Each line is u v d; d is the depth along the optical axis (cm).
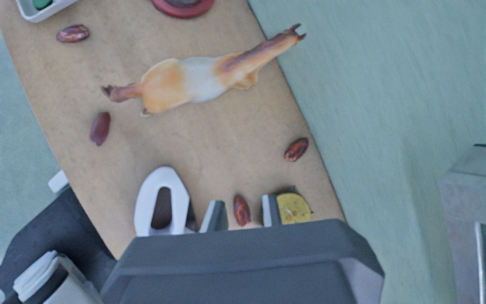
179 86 28.0
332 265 9.7
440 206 27.0
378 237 42.5
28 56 33.8
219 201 18.3
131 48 37.9
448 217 18.7
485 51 15.5
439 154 24.2
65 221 93.3
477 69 16.8
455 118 20.7
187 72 28.3
